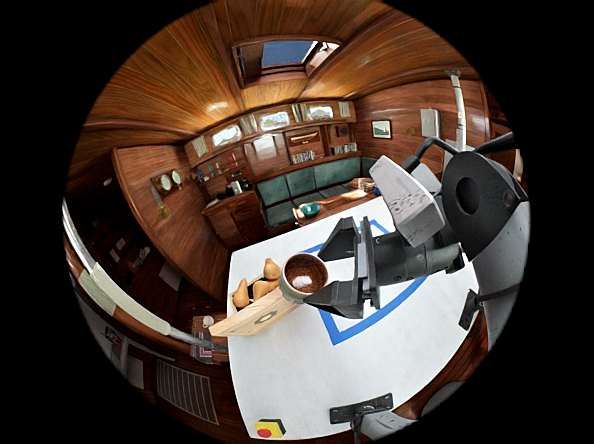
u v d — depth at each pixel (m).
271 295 0.249
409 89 0.611
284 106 1.483
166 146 0.938
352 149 2.100
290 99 1.331
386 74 0.552
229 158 1.747
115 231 0.612
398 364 0.146
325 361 0.243
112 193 0.565
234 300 0.378
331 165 2.060
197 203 1.584
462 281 0.211
